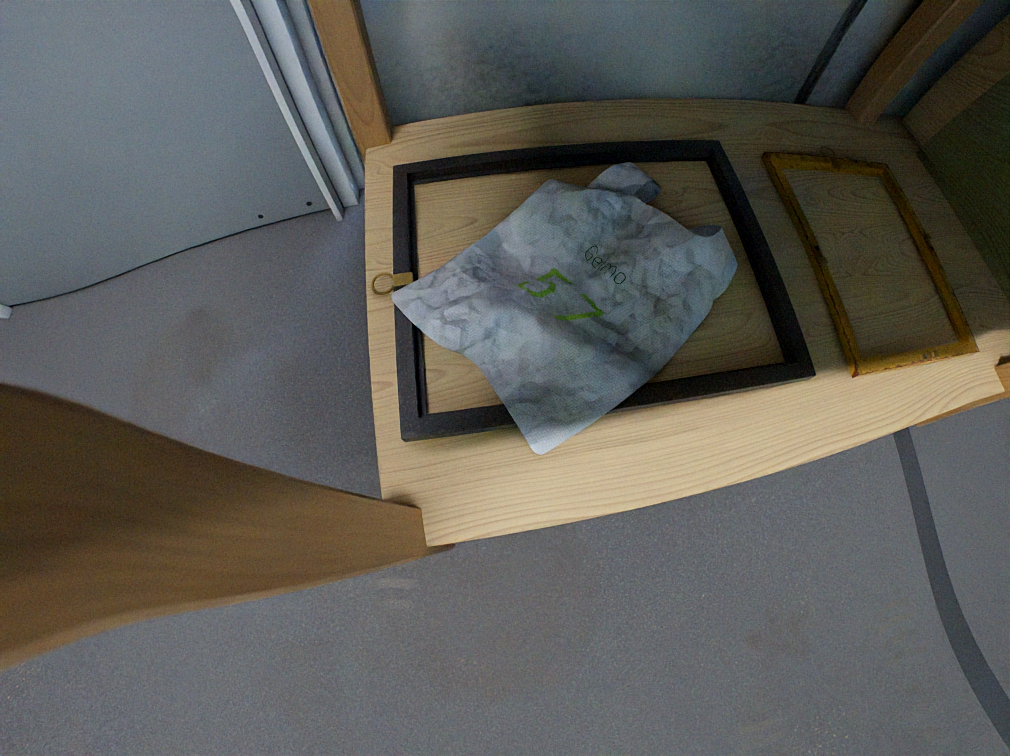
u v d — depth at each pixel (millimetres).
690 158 592
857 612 562
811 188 592
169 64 427
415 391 459
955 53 598
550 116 625
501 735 517
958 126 575
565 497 445
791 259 545
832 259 548
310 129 620
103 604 67
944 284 523
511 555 608
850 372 487
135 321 731
